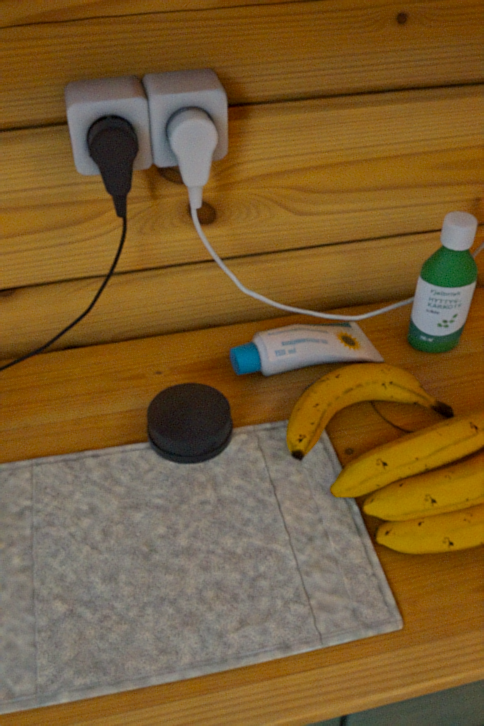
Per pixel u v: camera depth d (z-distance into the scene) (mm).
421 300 713
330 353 719
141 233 702
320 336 725
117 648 521
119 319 767
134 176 660
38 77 580
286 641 525
